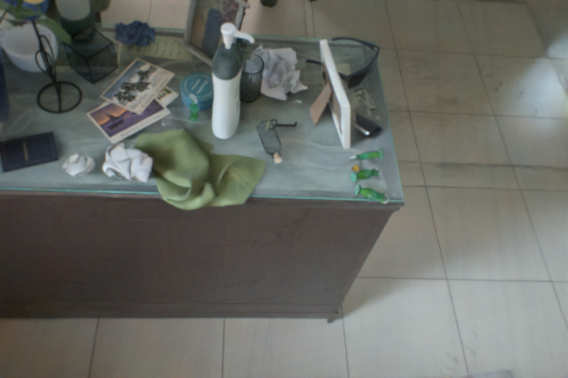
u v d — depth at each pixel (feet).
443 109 7.776
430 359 5.659
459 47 8.604
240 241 4.081
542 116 7.924
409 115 7.633
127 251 4.154
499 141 7.541
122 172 3.370
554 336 5.970
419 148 7.304
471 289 6.179
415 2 9.148
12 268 4.334
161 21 8.156
